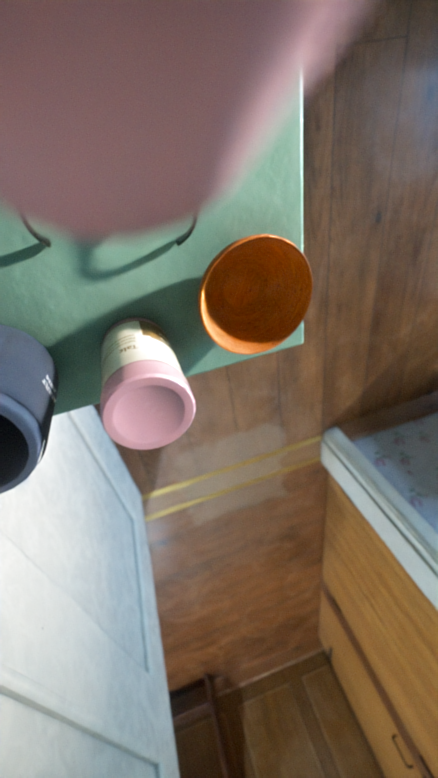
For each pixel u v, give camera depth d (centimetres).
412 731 179.5
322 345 141.3
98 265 32.2
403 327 148.8
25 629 45.9
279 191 33.3
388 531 136.1
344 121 99.6
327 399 159.1
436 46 96.2
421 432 161.6
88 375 37.8
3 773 37.0
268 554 219.1
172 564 194.2
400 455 152.6
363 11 87.4
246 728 285.2
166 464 151.7
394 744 211.1
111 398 25.3
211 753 276.5
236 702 299.5
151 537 175.9
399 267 131.8
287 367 142.1
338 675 294.6
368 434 164.9
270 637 295.1
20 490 59.6
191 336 38.9
